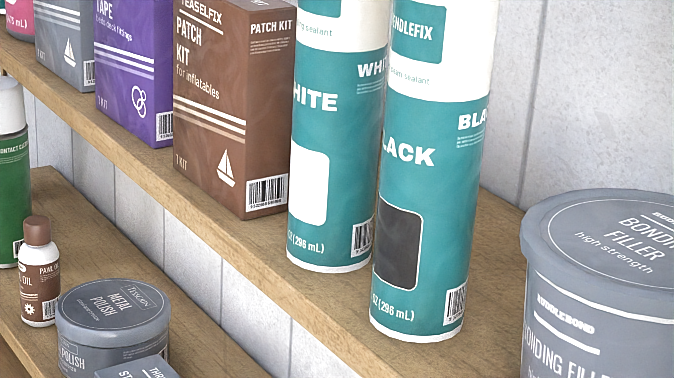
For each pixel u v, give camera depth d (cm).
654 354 46.5
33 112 157.9
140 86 80.2
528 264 50.9
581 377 48.3
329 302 61.8
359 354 58.3
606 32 66.6
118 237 134.6
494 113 76.2
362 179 63.2
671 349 46.4
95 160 140.8
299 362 105.4
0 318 116.5
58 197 143.9
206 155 72.9
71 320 104.6
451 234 56.3
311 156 62.5
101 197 141.3
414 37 52.7
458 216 56.1
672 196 54.3
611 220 51.8
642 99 65.2
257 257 66.3
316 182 62.9
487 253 68.4
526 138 74.0
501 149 76.2
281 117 69.2
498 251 68.7
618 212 52.6
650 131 65.1
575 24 68.6
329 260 64.6
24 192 124.2
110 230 136.2
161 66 78.4
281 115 69.2
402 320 58.2
